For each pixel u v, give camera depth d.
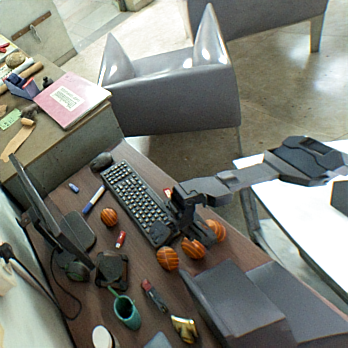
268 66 2.252
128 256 0.980
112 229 1.070
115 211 1.073
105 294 0.931
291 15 2.033
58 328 0.865
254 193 1.117
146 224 1.011
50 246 1.116
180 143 2.088
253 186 1.109
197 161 1.933
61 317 0.959
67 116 1.452
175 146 2.088
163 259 0.878
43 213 0.842
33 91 1.727
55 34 3.491
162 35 3.168
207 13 1.847
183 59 1.973
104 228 1.086
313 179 0.733
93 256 1.030
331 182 1.046
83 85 1.588
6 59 2.408
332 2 2.485
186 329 0.786
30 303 0.776
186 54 2.011
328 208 1.002
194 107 1.633
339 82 1.959
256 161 1.170
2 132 1.636
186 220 0.788
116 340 0.817
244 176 0.764
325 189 1.037
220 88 1.518
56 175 1.463
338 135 1.734
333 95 1.908
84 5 4.798
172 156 2.040
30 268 0.981
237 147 1.886
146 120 1.790
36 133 1.492
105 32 3.795
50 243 1.036
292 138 0.791
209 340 0.781
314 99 1.926
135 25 3.582
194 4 2.073
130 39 3.398
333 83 1.966
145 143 2.219
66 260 1.050
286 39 2.377
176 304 0.842
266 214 1.569
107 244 1.039
